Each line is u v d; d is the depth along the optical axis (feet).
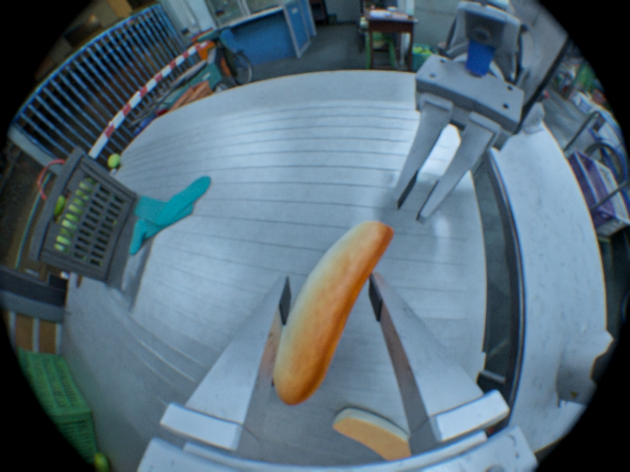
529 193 0.919
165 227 1.414
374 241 0.453
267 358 0.268
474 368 0.668
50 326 1.181
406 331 0.270
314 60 7.575
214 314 1.064
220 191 1.429
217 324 1.033
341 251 0.453
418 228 1.025
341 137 1.389
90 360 1.064
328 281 0.426
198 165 1.645
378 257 0.458
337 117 1.501
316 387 0.374
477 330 0.743
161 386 0.911
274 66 8.151
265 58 8.545
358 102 1.545
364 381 0.786
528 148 1.043
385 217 1.089
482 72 0.335
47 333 1.075
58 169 2.682
